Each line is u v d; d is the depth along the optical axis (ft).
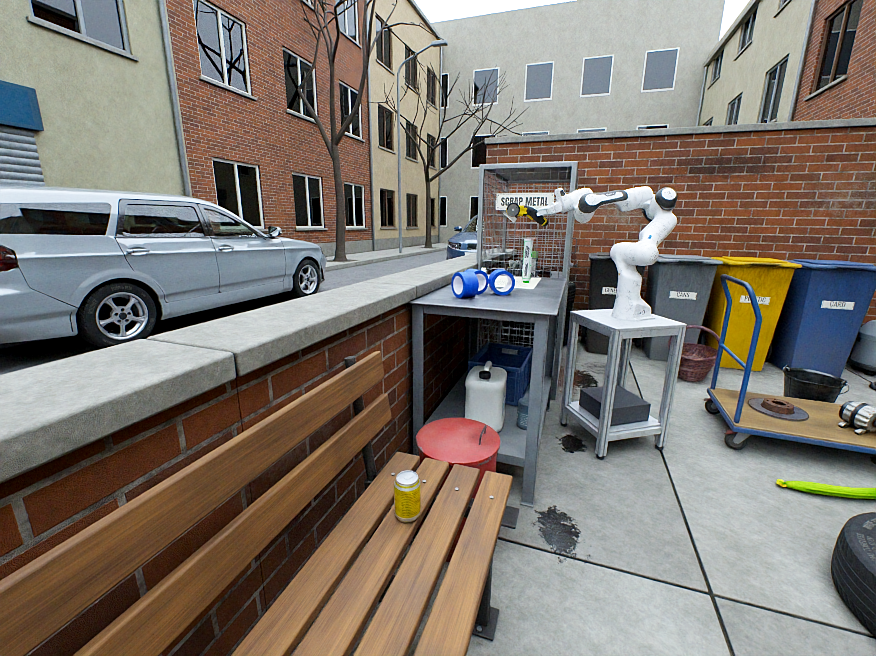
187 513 2.006
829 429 6.567
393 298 4.755
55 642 1.821
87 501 1.898
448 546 2.980
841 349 10.003
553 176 9.854
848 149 10.469
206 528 2.576
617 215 12.660
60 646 1.842
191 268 13.541
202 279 13.982
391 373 5.093
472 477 3.784
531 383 5.071
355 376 3.526
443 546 2.967
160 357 2.434
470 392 5.899
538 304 5.220
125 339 11.792
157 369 2.237
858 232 10.802
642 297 12.987
